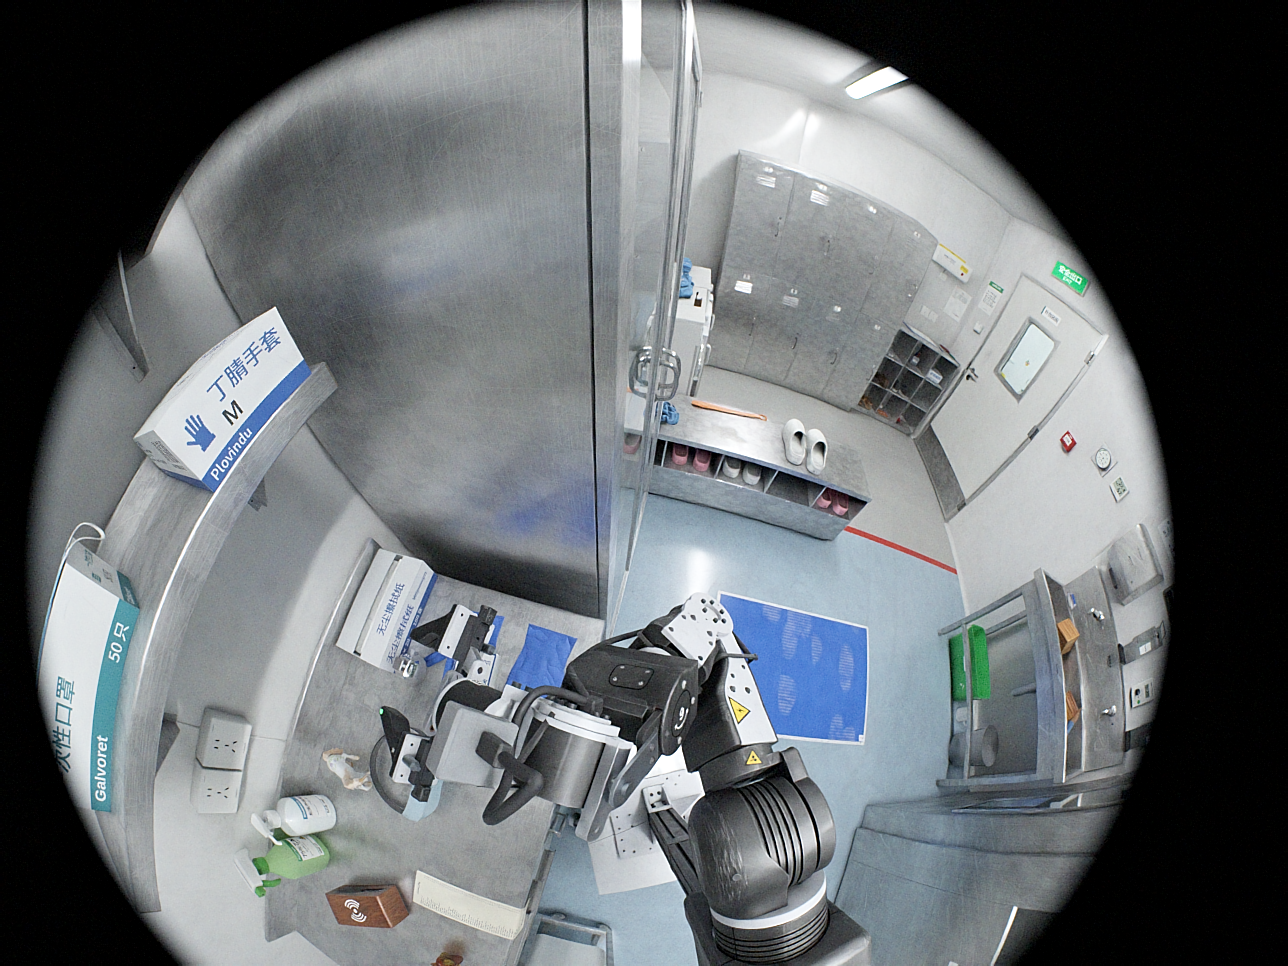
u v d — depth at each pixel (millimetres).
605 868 680
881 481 1910
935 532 1720
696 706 255
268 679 372
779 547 1653
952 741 1067
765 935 123
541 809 463
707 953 143
